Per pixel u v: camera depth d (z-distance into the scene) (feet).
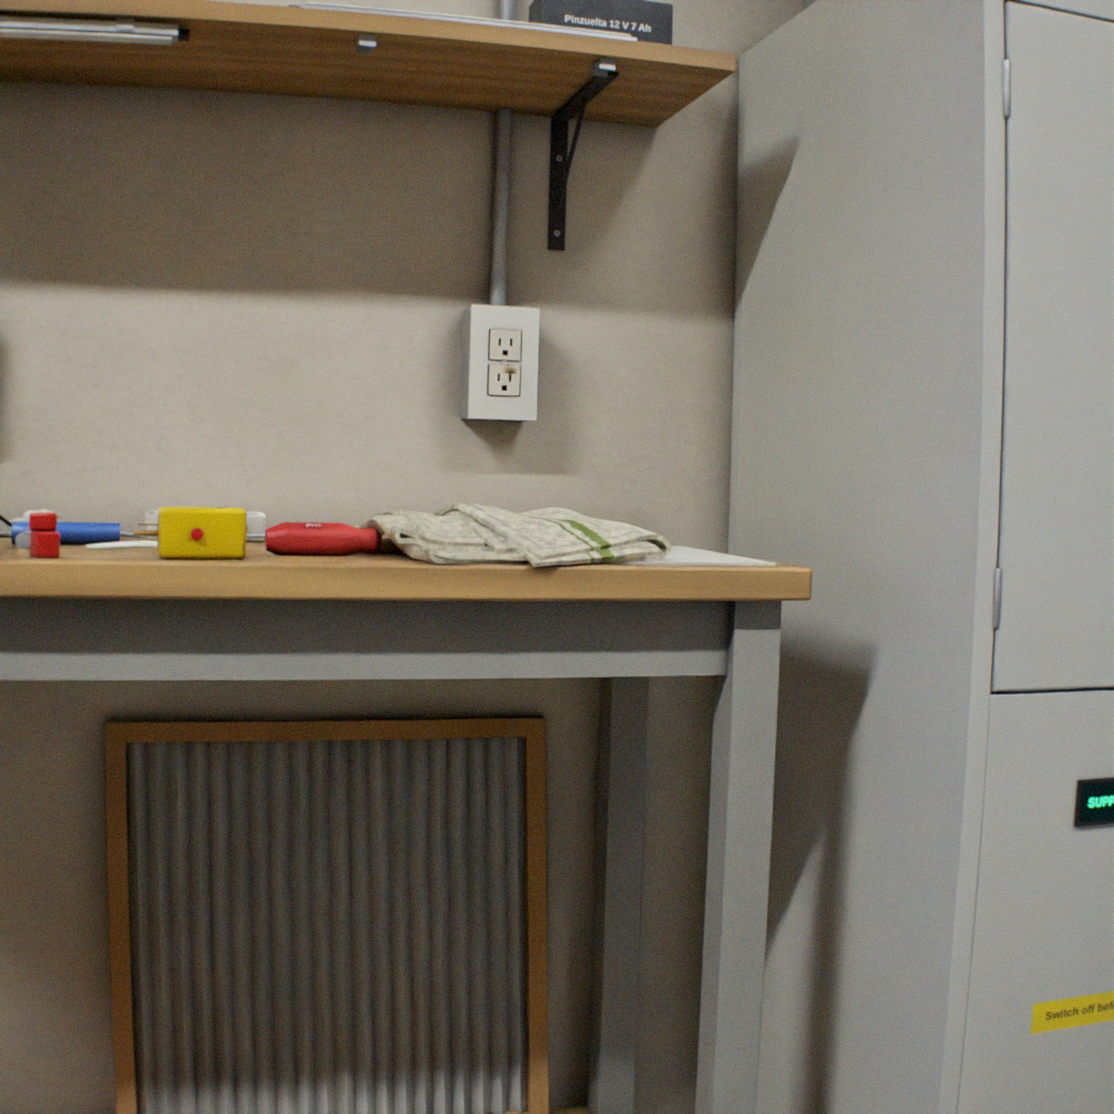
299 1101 4.858
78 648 3.473
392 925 5.010
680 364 5.312
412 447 5.044
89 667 3.483
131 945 4.743
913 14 3.939
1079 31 3.645
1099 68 3.669
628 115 5.061
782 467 4.883
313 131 4.872
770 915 4.909
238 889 4.839
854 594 4.335
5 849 4.711
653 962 5.427
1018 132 3.603
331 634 3.656
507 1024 5.106
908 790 3.972
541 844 5.142
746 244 5.211
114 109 4.669
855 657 4.321
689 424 5.336
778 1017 4.811
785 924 4.781
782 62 4.873
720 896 3.990
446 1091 4.992
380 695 5.063
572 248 5.166
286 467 4.921
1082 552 3.730
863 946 4.209
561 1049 5.341
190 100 4.742
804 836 4.652
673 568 3.798
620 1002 5.148
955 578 3.747
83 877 4.794
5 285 4.605
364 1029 4.917
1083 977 3.834
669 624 3.919
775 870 4.878
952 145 3.747
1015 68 3.591
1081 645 3.747
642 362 5.269
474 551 3.780
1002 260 3.615
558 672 3.836
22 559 3.334
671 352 5.299
